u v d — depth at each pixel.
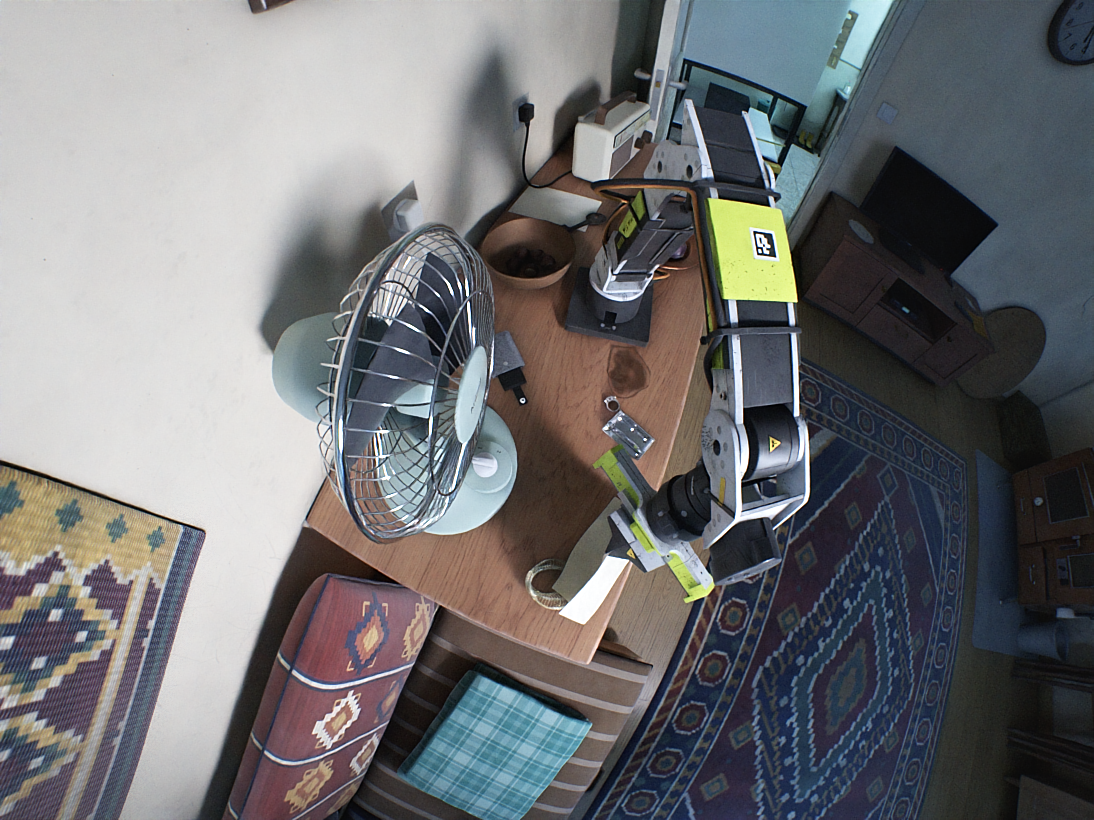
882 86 0.815
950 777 0.622
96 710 0.136
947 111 0.698
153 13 0.081
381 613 0.552
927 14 0.477
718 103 2.324
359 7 0.216
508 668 0.776
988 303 1.195
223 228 0.243
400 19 0.271
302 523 0.527
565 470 0.571
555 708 0.708
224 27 0.126
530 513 0.545
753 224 0.236
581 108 0.956
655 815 0.811
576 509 0.548
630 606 1.209
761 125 2.409
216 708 0.327
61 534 0.130
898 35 0.599
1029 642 0.770
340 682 0.437
